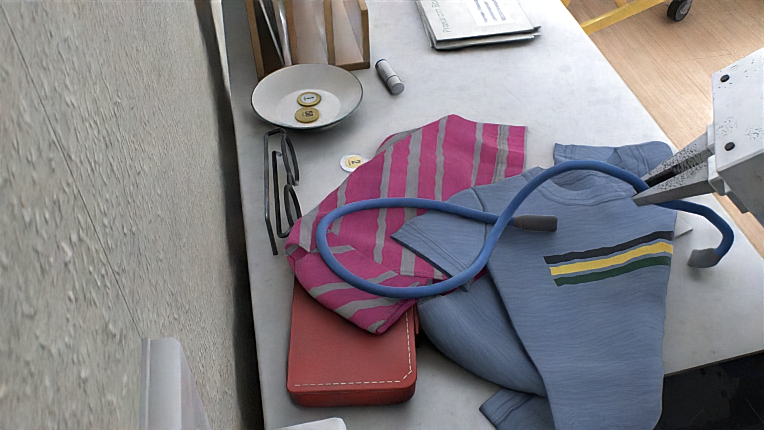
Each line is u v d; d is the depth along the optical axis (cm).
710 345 52.2
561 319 52.4
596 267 56.1
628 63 230.1
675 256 58.3
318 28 82.0
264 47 80.3
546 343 50.6
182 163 41.5
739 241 59.3
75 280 17.7
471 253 56.4
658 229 57.2
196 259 40.9
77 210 18.9
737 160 43.9
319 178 66.0
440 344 50.6
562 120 71.3
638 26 245.8
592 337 50.6
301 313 52.1
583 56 79.2
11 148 14.9
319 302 51.9
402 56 80.1
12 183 14.6
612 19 224.7
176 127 41.4
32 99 16.7
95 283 19.5
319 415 48.9
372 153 68.4
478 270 54.1
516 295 54.2
